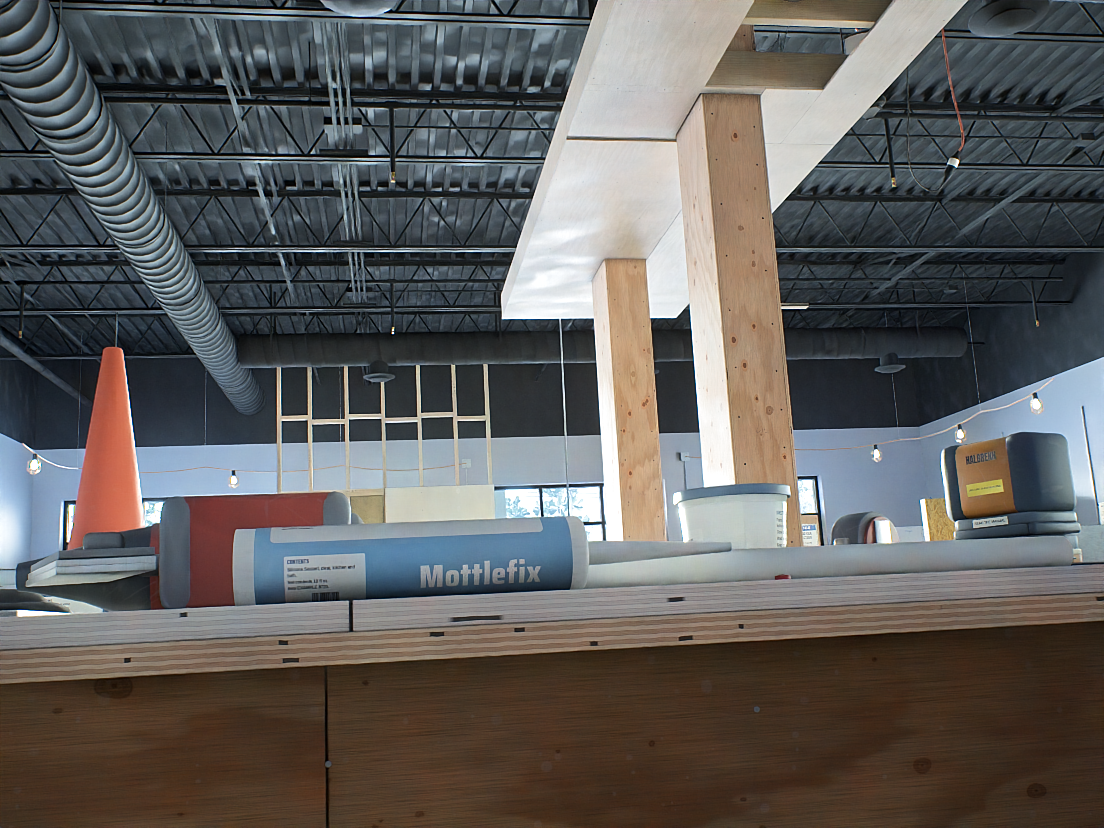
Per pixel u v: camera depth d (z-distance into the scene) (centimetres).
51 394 1335.1
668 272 569.7
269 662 60.1
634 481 522.8
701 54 347.9
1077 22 680.5
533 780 95.8
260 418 1366.6
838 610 65.4
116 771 91.0
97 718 91.6
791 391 1478.3
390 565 63.3
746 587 65.2
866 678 102.0
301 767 93.2
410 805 93.9
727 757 98.6
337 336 1102.6
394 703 95.3
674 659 99.7
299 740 93.6
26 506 1286.3
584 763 96.7
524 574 64.9
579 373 1439.3
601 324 555.3
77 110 551.1
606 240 516.3
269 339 1090.3
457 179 881.3
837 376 1492.5
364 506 1158.2
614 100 376.0
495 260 1071.3
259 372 1377.7
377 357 1106.1
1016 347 1260.5
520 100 736.2
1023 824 101.4
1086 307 1133.0
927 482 1476.5
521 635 62.4
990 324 1313.5
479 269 1098.4
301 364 1100.4
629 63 351.2
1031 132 829.0
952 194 946.0
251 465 1353.5
